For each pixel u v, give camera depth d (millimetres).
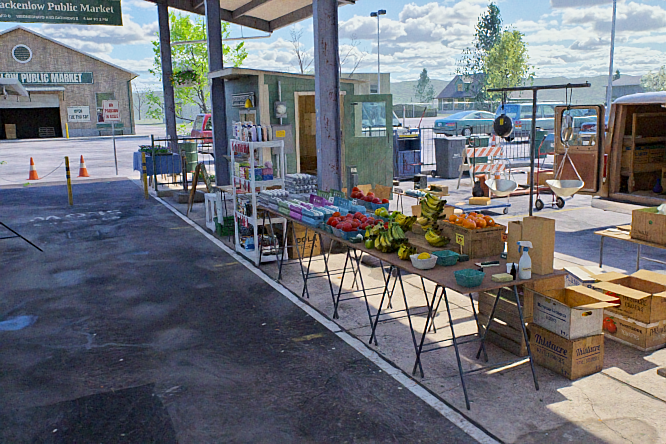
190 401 3791
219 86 11935
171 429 3463
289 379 4065
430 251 4173
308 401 3754
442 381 3982
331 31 7250
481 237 4167
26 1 10305
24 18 10331
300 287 6146
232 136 12425
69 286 6378
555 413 3538
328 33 7237
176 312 5472
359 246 4638
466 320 5094
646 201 7961
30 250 8112
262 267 6958
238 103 11700
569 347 3935
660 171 8623
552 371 4090
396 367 4211
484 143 15012
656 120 8851
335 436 3347
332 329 4962
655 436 3271
